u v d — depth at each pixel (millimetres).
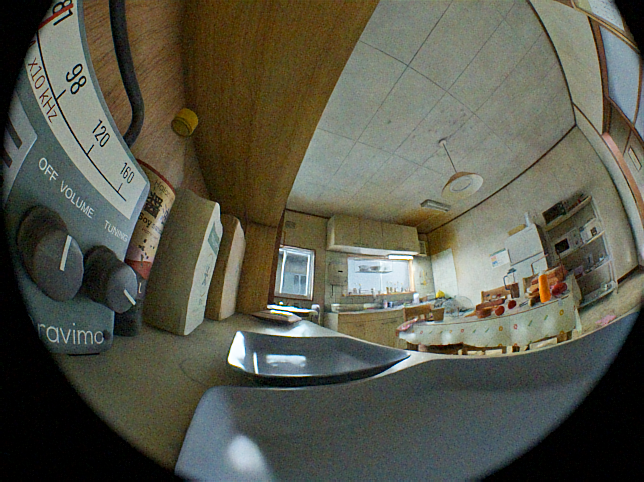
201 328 189
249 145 364
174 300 142
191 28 162
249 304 527
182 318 137
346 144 1964
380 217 3373
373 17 956
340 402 54
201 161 403
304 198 2875
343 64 233
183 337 124
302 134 342
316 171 2340
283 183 471
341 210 3164
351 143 1950
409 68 1251
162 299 133
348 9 169
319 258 2916
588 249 744
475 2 680
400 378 74
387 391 63
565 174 1352
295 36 199
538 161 1867
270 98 278
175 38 155
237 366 79
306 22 184
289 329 362
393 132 1803
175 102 231
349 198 2843
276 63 230
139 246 97
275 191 503
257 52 213
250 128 328
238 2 149
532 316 397
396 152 2029
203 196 494
